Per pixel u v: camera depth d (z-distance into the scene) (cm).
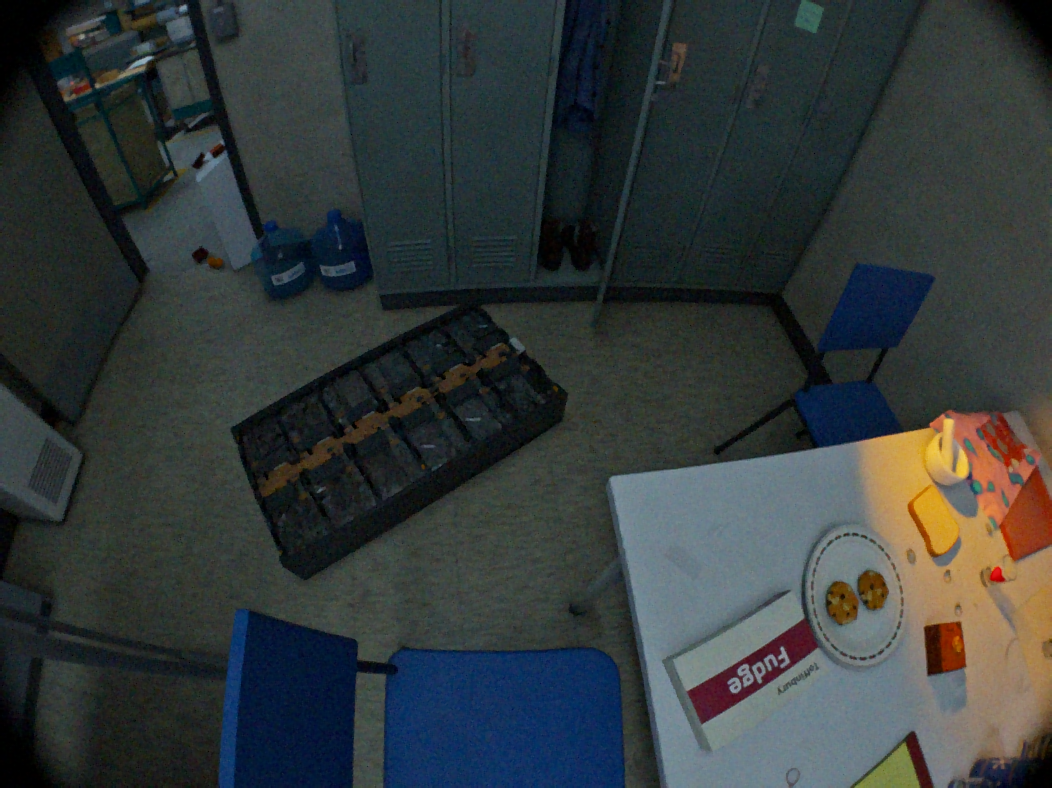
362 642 101.7
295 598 105.7
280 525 104.7
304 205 165.9
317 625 102.4
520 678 63.8
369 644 101.7
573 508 130.5
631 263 165.0
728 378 165.5
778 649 40.0
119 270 151.9
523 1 82.5
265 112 126.2
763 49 93.4
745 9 83.3
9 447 78.1
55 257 107.2
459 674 63.2
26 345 95.3
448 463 119.0
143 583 97.5
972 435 65.2
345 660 48.0
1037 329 66.5
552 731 58.7
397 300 168.3
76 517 103.2
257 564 109.3
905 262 111.5
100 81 229.5
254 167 144.1
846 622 43.7
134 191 211.5
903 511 54.6
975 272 84.4
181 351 151.5
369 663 55.3
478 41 90.8
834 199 140.0
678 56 94.9
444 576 115.4
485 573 117.1
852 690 39.2
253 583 105.8
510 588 115.2
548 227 166.9
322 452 118.5
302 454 117.2
